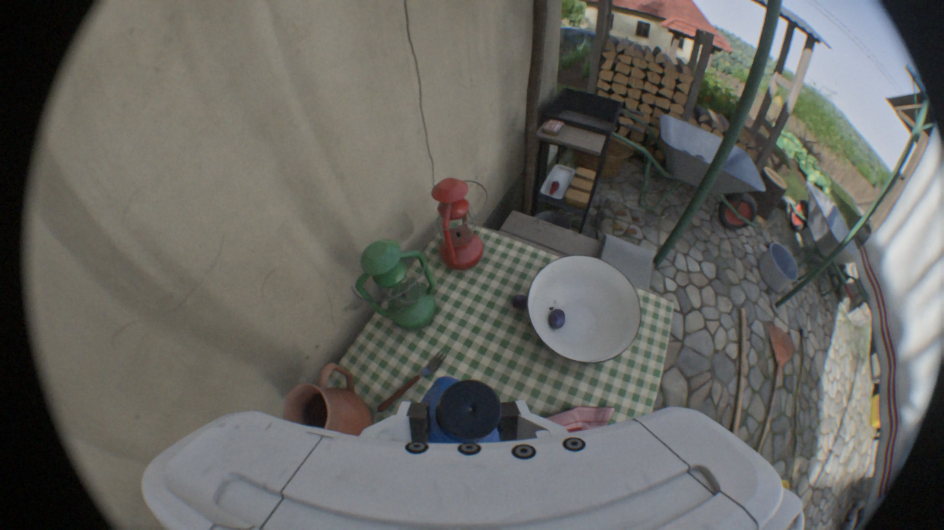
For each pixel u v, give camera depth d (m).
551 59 1.184
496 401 0.108
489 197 1.146
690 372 1.097
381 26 0.355
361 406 0.411
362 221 0.544
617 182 2.046
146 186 0.129
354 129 0.428
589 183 1.586
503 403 0.123
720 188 1.365
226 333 0.295
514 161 1.259
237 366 0.320
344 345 0.611
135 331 0.127
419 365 0.544
